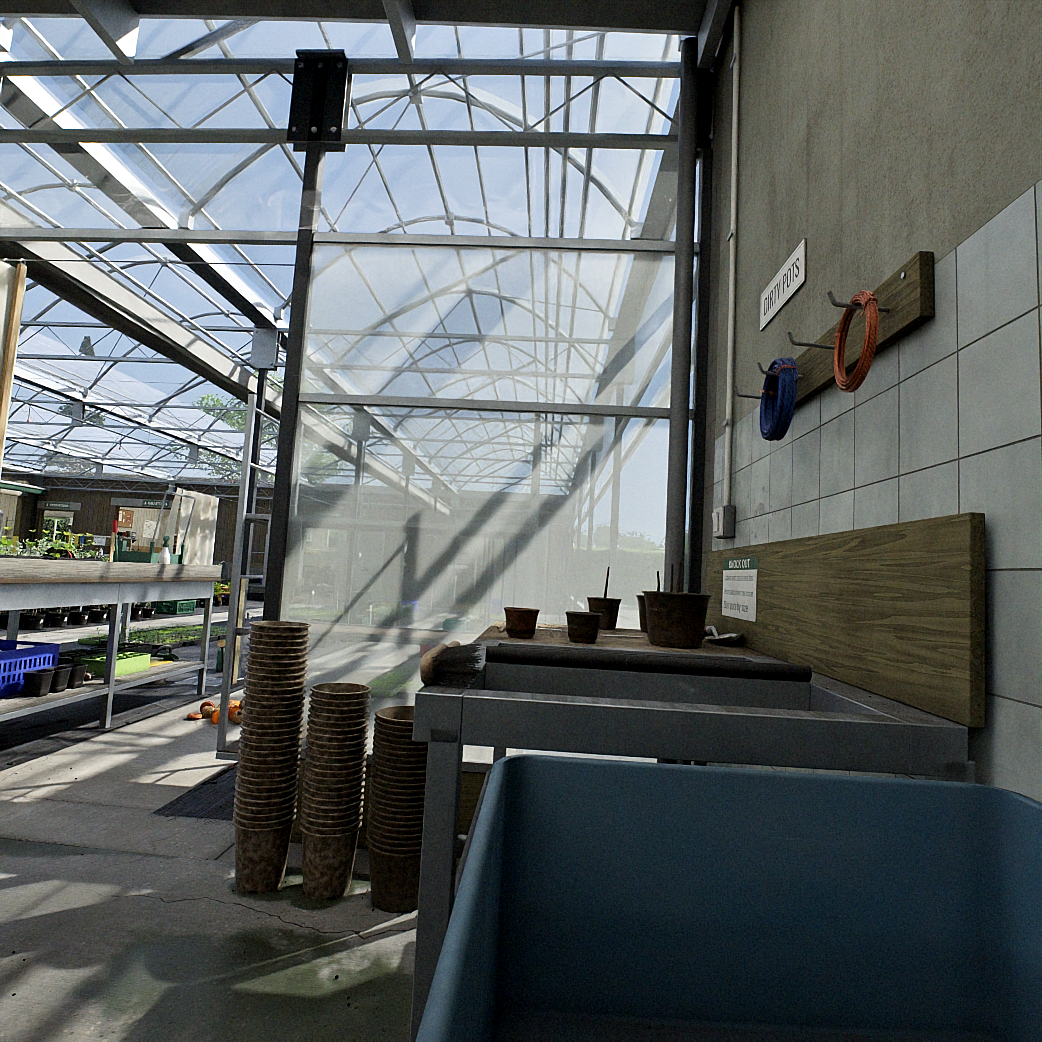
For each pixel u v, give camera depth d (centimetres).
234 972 155.8
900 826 66.3
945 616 82.2
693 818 67.4
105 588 359.4
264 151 419.9
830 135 133.2
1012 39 78.2
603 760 68.9
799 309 146.7
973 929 65.0
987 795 65.8
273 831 195.7
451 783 78.9
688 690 107.0
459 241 247.8
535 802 68.4
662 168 332.4
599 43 299.6
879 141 111.9
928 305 93.1
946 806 66.2
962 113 88.1
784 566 139.8
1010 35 78.5
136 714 400.8
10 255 322.6
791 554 136.2
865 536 104.5
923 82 98.3
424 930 77.5
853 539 108.7
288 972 157.3
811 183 142.6
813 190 141.3
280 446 243.2
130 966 155.1
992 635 77.6
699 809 67.5
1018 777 71.8
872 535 102.3
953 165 89.8
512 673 108.8
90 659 387.2
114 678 370.4
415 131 252.4
